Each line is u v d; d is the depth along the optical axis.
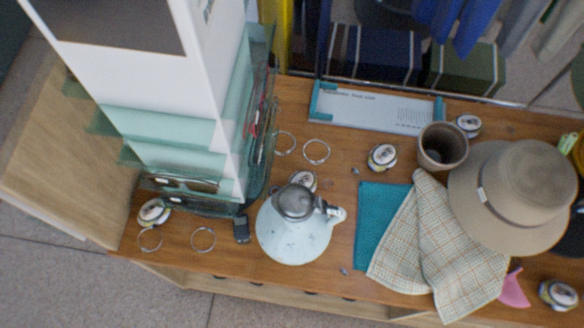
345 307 1.504
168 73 0.481
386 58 1.759
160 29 0.407
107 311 1.584
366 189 0.976
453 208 0.912
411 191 0.970
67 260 1.658
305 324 1.566
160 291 1.613
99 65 0.489
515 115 1.063
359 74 1.835
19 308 1.586
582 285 0.899
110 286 1.620
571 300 0.844
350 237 0.942
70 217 0.723
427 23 1.289
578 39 2.082
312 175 0.955
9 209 1.740
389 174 1.001
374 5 1.939
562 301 0.845
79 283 1.624
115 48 0.452
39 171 0.620
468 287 0.895
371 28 1.821
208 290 1.528
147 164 0.779
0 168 0.552
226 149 0.655
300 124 1.053
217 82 0.526
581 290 0.895
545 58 1.116
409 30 1.978
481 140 1.035
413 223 0.945
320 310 1.504
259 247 0.934
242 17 0.609
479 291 0.892
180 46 0.427
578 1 0.955
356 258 0.918
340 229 0.949
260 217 0.815
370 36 1.804
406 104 1.068
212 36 0.473
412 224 0.944
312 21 1.267
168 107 0.558
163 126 0.615
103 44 0.445
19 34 2.038
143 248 0.931
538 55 1.127
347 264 0.919
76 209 0.738
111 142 0.830
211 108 0.541
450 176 0.941
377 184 0.975
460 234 0.930
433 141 0.997
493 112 1.066
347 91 1.083
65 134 0.672
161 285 1.622
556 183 0.800
